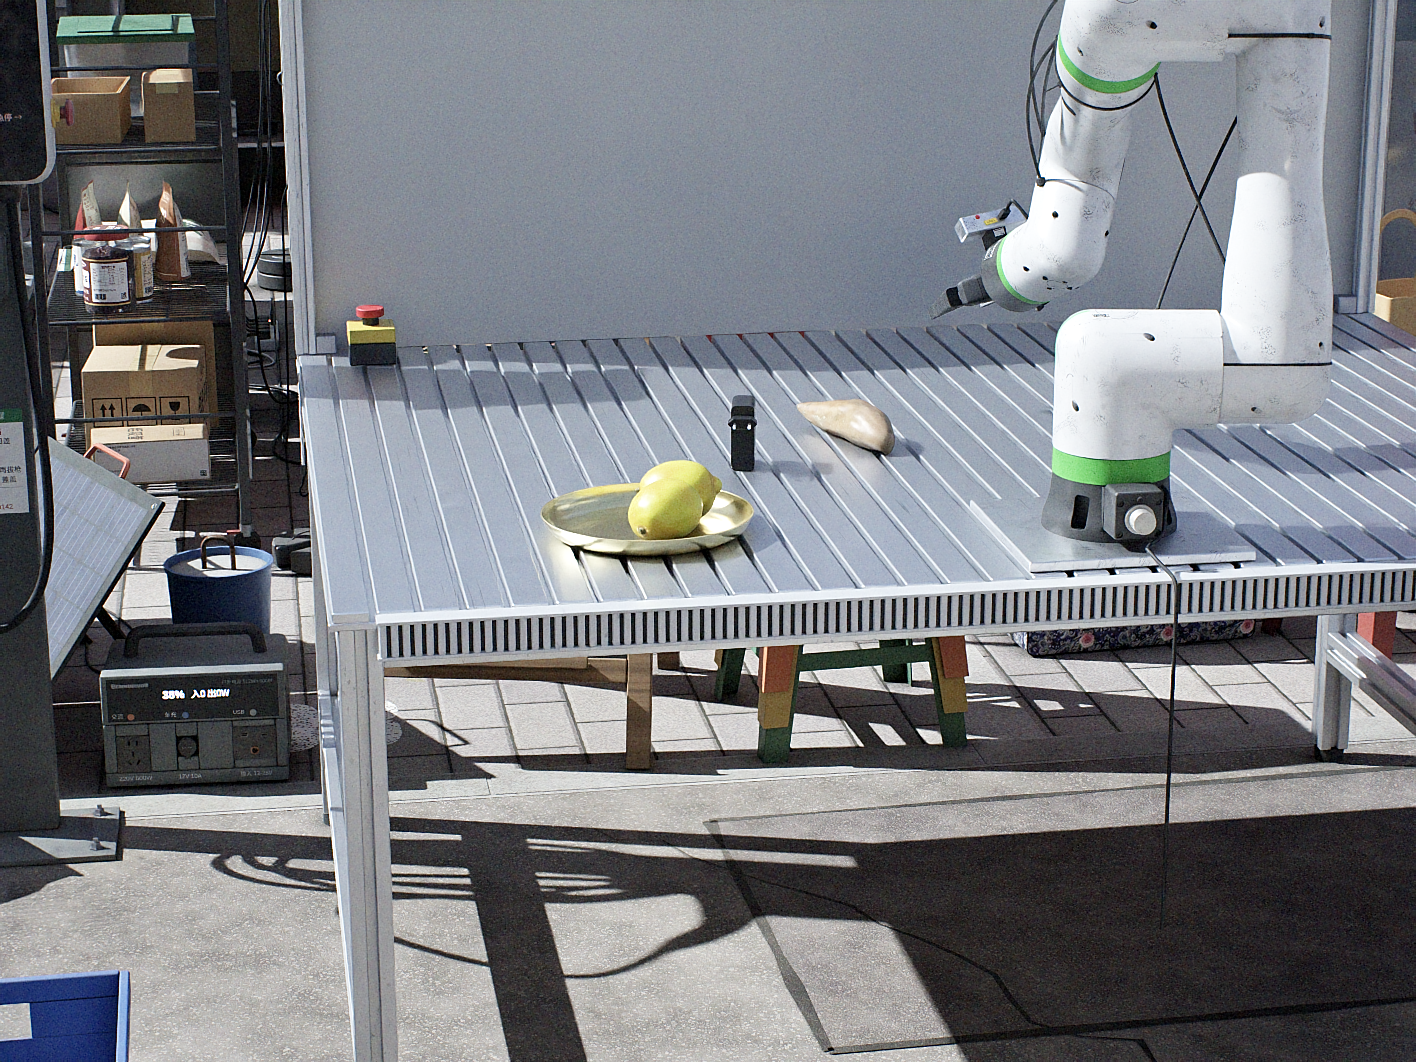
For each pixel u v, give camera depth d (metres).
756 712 4.924
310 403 3.956
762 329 4.382
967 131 4.348
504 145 4.240
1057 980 3.887
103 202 6.499
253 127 9.853
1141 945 3.994
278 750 4.593
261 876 4.246
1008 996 3.838
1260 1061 3.656
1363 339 4.320
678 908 4.127
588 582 3.188
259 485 6.365
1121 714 4.906
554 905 4.139
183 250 6.050
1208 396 3.199
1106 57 3.211
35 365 4.140
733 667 4.997
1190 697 4.988
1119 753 4.718
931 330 4.395
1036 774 4.634
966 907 4.123
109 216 6.513
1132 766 4.667
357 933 3.159
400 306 4.282
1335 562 3.215
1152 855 4.305
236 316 5.687
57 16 9.694
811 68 4.282
